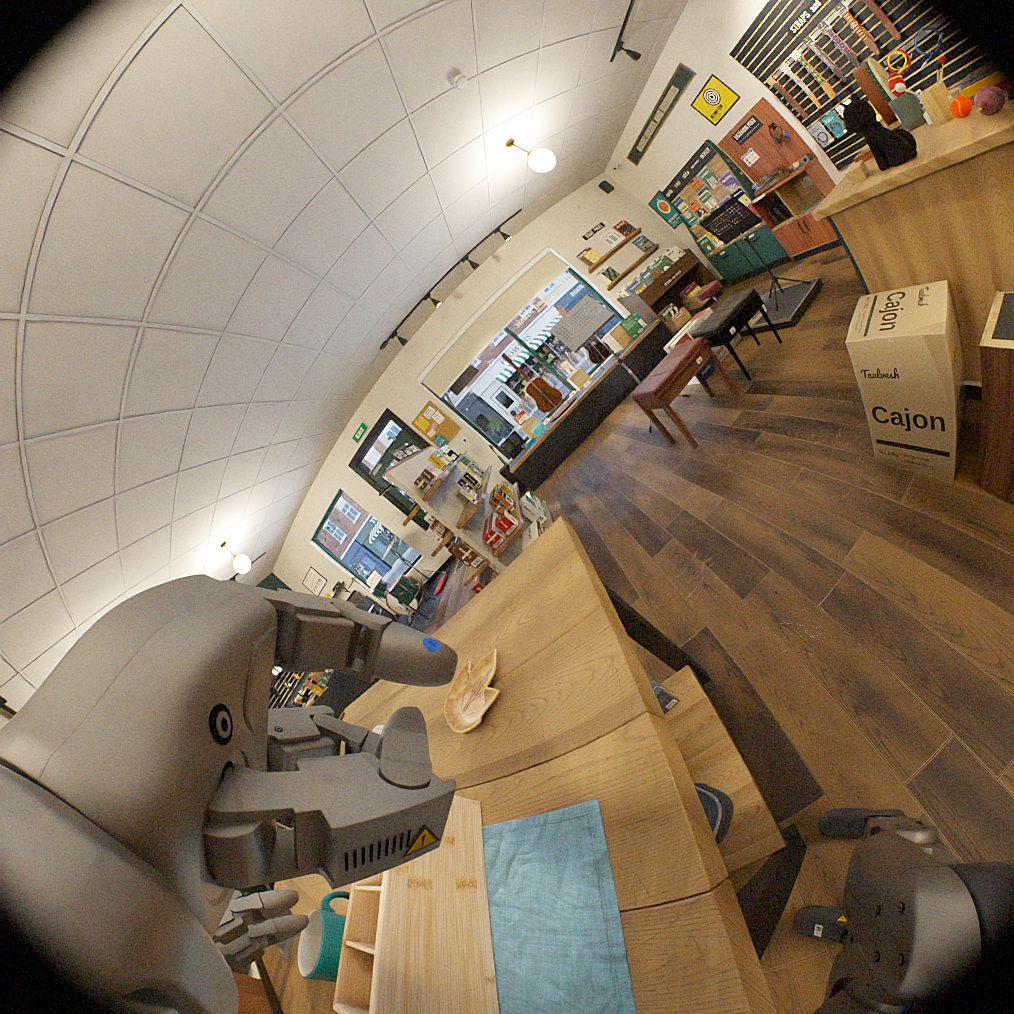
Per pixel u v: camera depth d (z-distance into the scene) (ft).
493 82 2.054
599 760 0.583
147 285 1.388
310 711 0.302
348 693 6.075
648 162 6.811
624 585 4.652
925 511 1.020
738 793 0.995
